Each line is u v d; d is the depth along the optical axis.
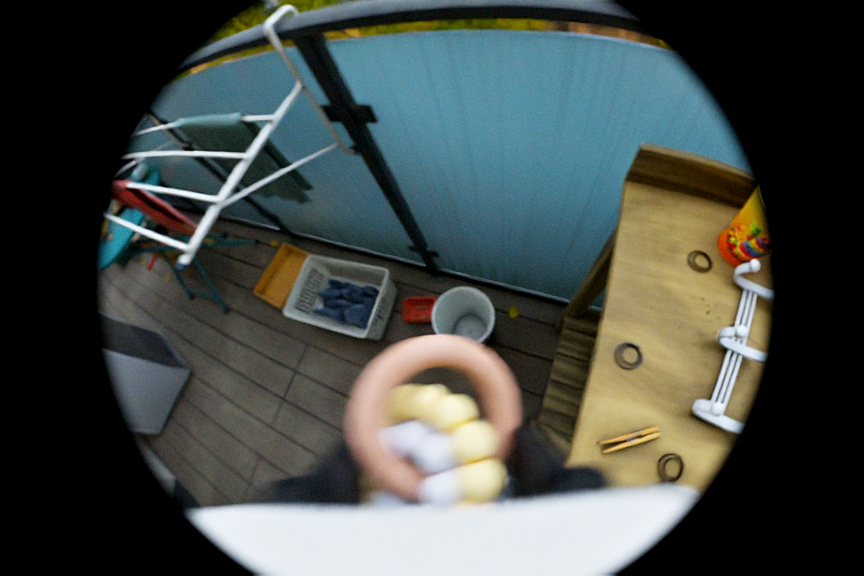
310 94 0.548
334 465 0.086
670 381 0.335
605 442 0.321
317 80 0.530
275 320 1.535
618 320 0.376
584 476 0.072
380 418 0.108
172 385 1.447
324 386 1.342
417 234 1.063
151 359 1.338
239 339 1.547
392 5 0.357
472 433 0.097
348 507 0.089
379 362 0.113
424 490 0.106
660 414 0.325
